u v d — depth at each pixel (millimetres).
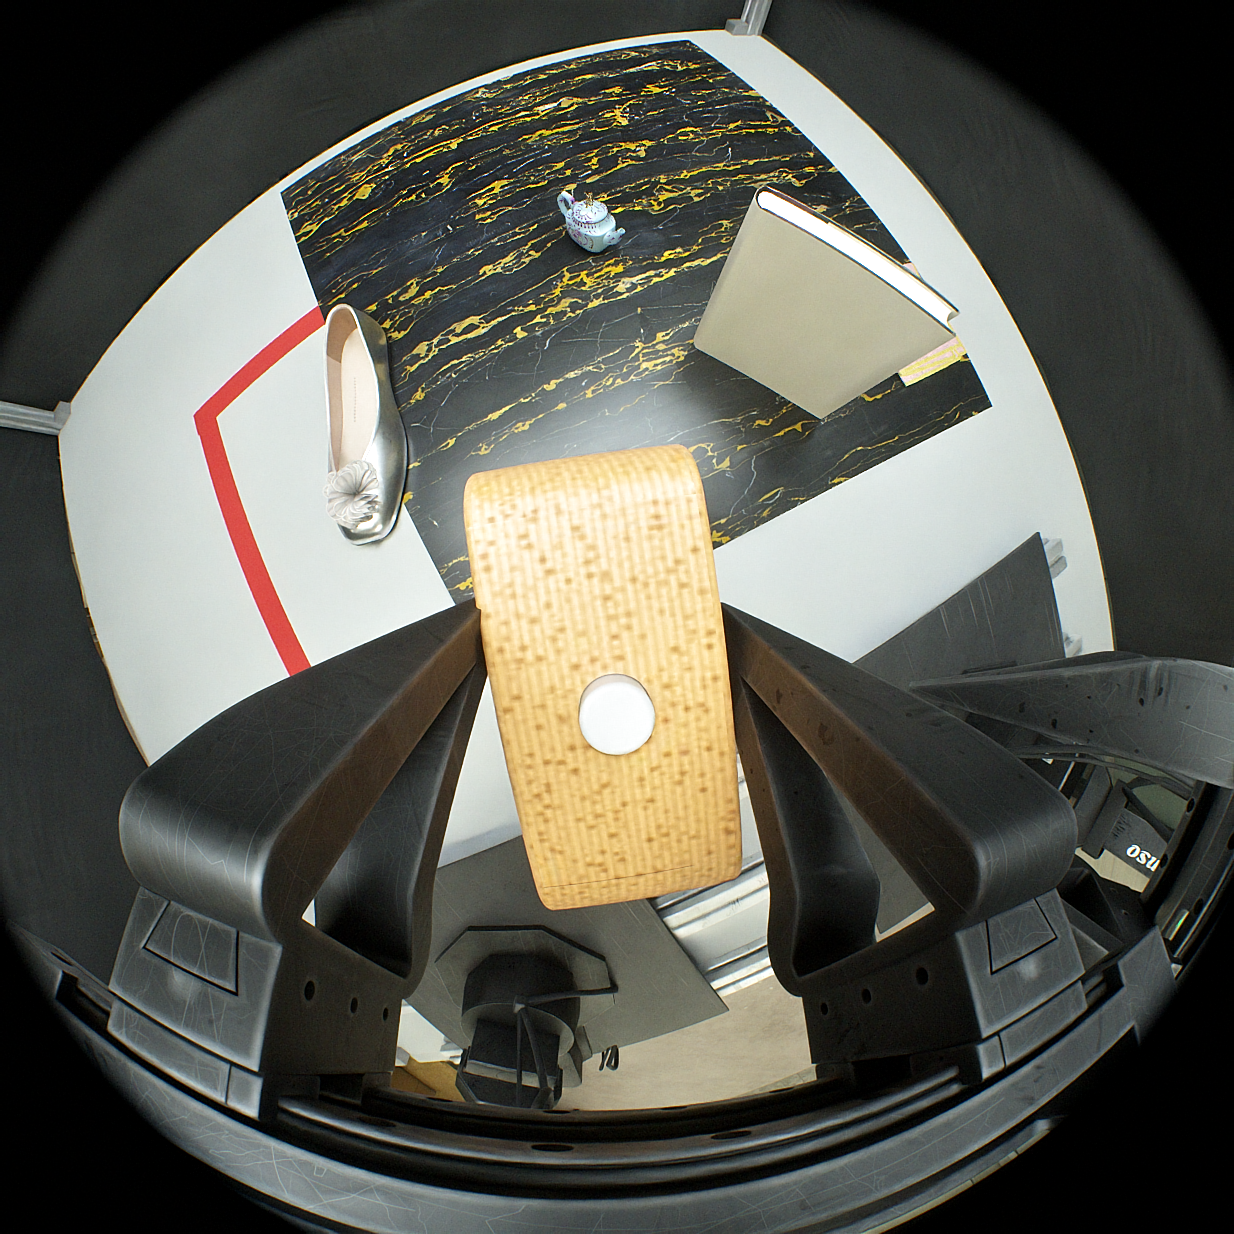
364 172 361
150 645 437
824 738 59
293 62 177
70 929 208
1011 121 173
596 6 251
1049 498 430
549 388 412
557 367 409
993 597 399
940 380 411
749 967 458
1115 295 221
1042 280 314
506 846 422
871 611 445
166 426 400
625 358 409
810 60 314
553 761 87
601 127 362
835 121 354
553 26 280
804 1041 1526
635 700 79
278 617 436
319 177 357
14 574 288
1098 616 453
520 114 355
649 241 390
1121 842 209
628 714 79
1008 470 426
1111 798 230
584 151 368
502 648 84
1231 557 201
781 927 65
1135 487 337
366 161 357
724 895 441
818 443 422
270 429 409
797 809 71
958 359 403
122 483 406
